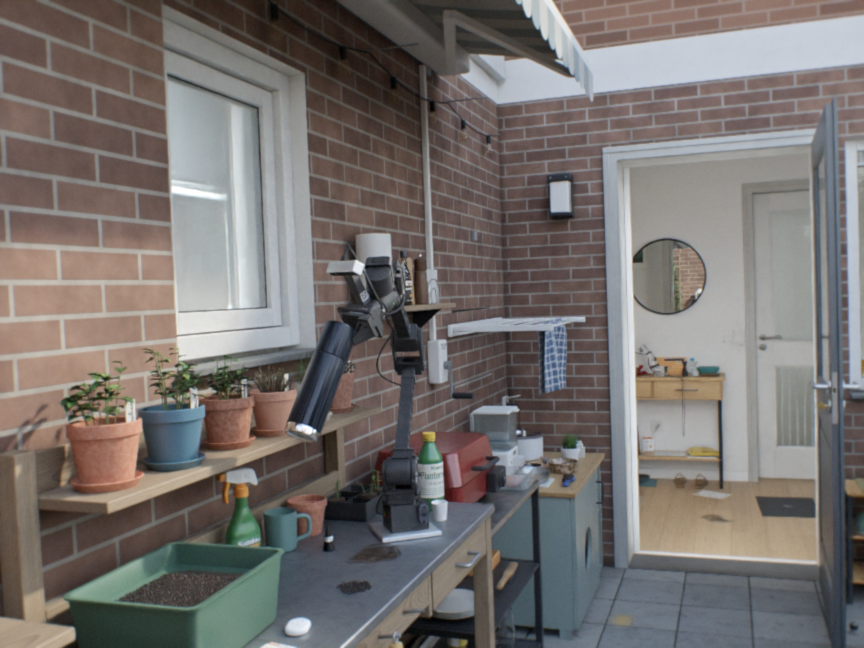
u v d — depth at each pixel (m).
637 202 6.209
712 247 6.045
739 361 6.021
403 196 3.078
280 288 2.369
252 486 2.066
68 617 1.417
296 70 2.336
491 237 4.213
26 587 1.335
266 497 2.127
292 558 1.895
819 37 3.853
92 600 1.298
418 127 3.245
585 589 3.579
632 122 4.161
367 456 2.722
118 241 1.629
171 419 1.532
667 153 4.104
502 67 4.305
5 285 1.368
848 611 3.588
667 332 6.182
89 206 1.556
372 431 2.765
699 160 4.299
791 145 3.920
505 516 2.560
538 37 2.965
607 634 3.463
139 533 1.666
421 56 3.148
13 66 1.392
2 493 1.331
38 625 1.227
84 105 1.548
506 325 3.453
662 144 4.104
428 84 3.367
